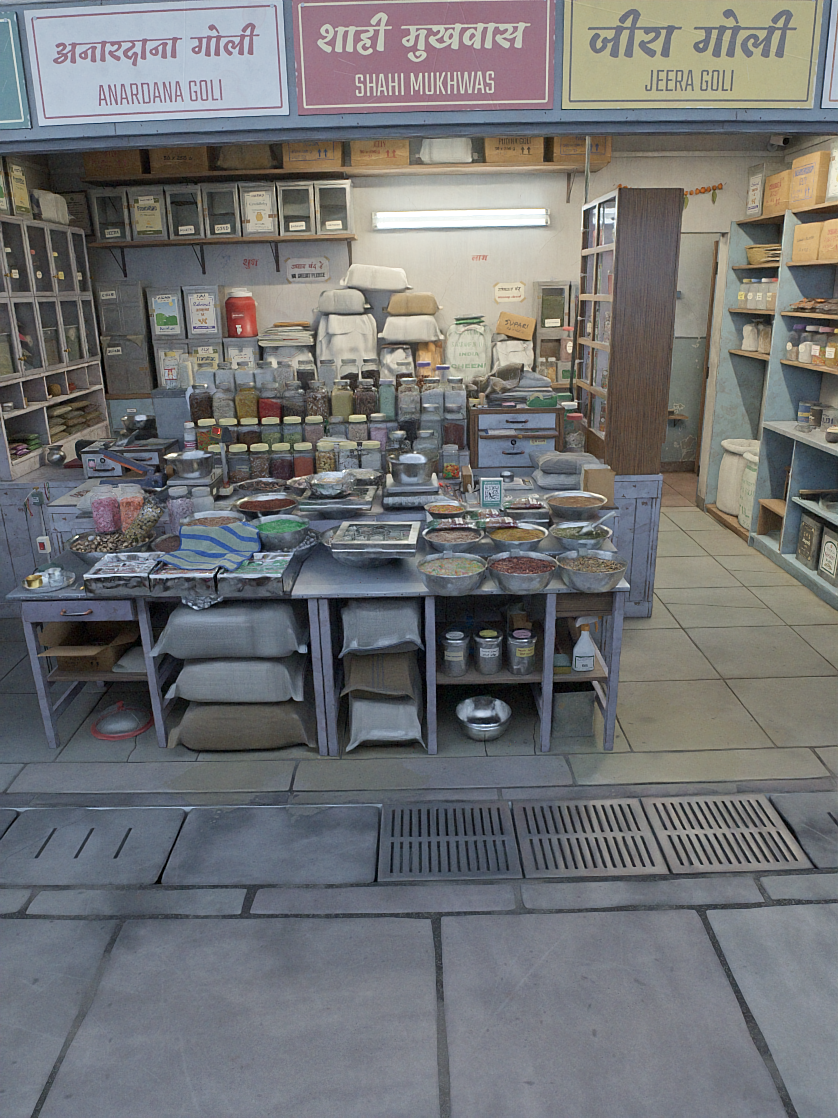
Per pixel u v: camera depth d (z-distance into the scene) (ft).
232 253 17.798
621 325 11.970
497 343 17.517
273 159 16.770
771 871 7.613
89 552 9.948
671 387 23.261
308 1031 6.053
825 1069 5.594
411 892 7.478
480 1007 6.225
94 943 6.931
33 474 13.946
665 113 6.741
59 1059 5.837
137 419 14.647
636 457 12.658
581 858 7.870
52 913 7.288
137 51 6.541
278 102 6.681
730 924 6.972
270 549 9.802
